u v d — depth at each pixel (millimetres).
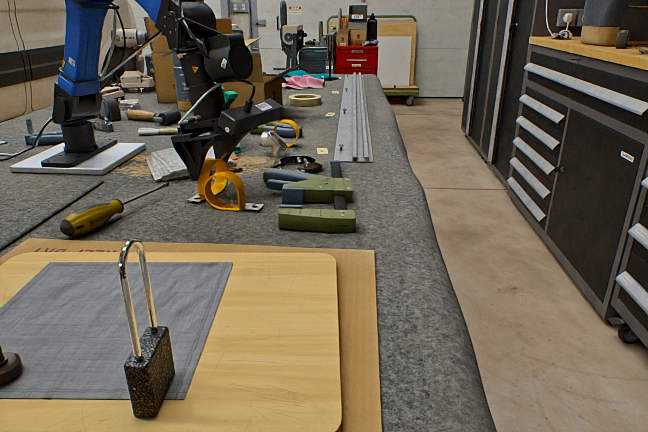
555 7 2622
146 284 383
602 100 1882
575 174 2098
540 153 2511
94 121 1456
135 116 1452
